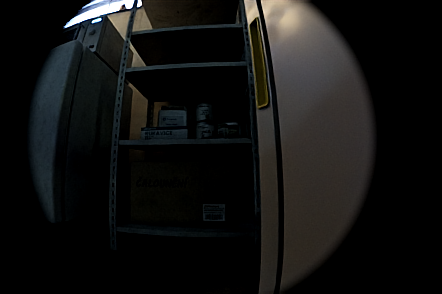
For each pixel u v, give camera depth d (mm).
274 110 261
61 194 540
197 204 694
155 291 412
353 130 147
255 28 317
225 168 709
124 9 1379
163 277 487
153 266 548
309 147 196
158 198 708
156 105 1201
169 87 944
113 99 915
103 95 819
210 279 482
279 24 244
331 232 157
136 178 729
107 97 856
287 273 201
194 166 719
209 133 729
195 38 845
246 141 673
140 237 791
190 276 499
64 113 568
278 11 243
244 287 433
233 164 1099
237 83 898
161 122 971
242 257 613
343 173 154
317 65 186
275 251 230
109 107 877
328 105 174
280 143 256
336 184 160
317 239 171
